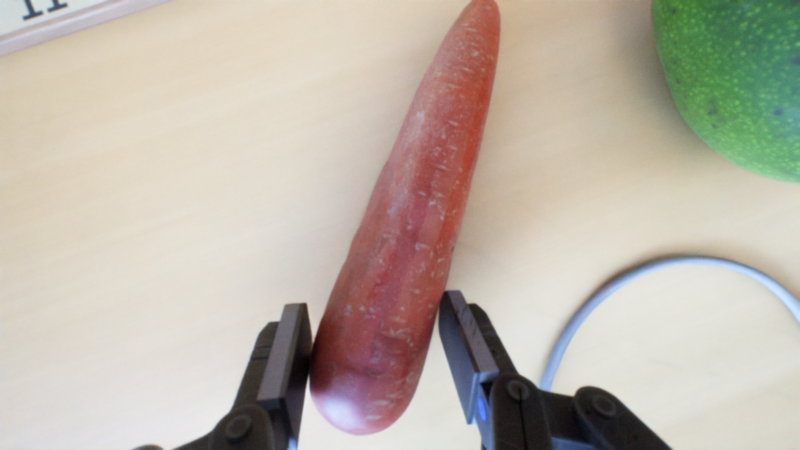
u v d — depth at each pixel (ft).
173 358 0.424
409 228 0.315
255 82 0.423
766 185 0.464
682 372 0.462
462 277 0.442
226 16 0.419
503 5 0.438
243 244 0.426
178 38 0.417
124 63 0.414
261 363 0.293
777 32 0.285
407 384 0.318
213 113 0.421
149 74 0.416
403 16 0.432
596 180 0.450
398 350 0.306
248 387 0.271
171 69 0.417
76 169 0.413
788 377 0.471
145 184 0.418
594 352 0.454
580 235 0.450
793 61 0.284
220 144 0.422
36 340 0.414
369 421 0.307
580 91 0.446
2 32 0.386
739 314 0.465
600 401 0.241
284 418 0.261
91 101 0.412
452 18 0.435
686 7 0.331
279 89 0.425
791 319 0.470
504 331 0.447
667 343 0.460
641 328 0.458
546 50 0.443
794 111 0.298
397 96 0.433
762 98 0.309
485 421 0.267
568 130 0.447
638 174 0.453
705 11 0.318
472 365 0.278
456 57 0.345
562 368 0.452
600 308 0.454
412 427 0.443
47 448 0.417
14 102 0.408
